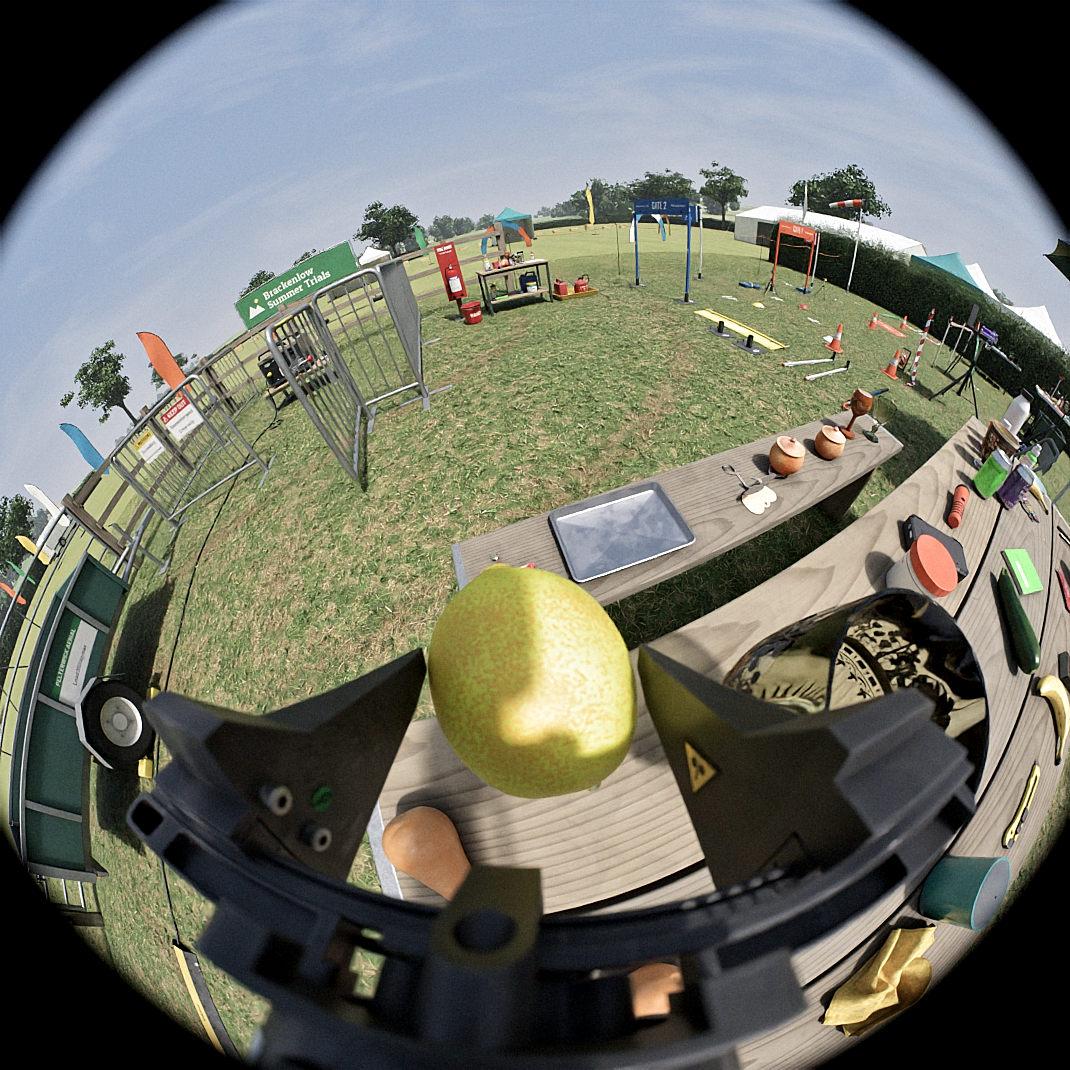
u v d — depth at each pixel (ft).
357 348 13.595
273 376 9.386
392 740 0.252
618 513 2.537
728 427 5.239
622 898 0.516
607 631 0.335
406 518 4.992
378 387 9.012
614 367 7.184
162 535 7.020
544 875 0.587
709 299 11.003
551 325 9.821
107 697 1.996
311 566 4.735
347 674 3.481
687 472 2.718
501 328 10.508
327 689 3.335
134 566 6.039
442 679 0.302
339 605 4.164
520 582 0.349
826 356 6.934
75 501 3.569
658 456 5.001
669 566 2.188
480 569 2.435
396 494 5.392
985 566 0.661
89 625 2.250
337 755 0.180
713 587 3.486
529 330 9.851
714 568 3.594
